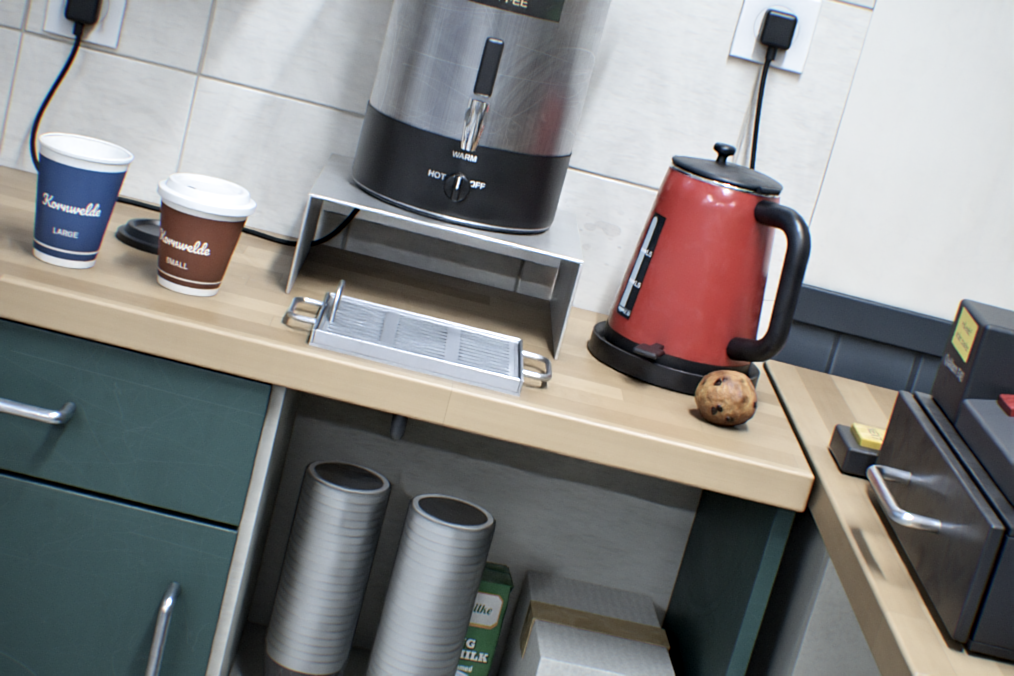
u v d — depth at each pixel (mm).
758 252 1966
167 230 1833
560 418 1781
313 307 1921
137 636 1849
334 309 1830
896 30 2141
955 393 1677
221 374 1783
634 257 2005
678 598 2234
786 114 2165
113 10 2126
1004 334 1641
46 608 1841
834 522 1710
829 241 2201
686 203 1952
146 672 1816
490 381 1798
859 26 2140
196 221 1817
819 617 1841
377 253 2204
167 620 1801
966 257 2206
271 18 2137
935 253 2205
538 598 2132
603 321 2077
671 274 1958
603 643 2056
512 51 1903
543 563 2277
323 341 1789
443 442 2240
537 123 1939
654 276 1969
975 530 1446
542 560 2276
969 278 2212
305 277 2028
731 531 2028
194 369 1782
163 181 1851
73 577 1833
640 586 2285
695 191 1947
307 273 2046
